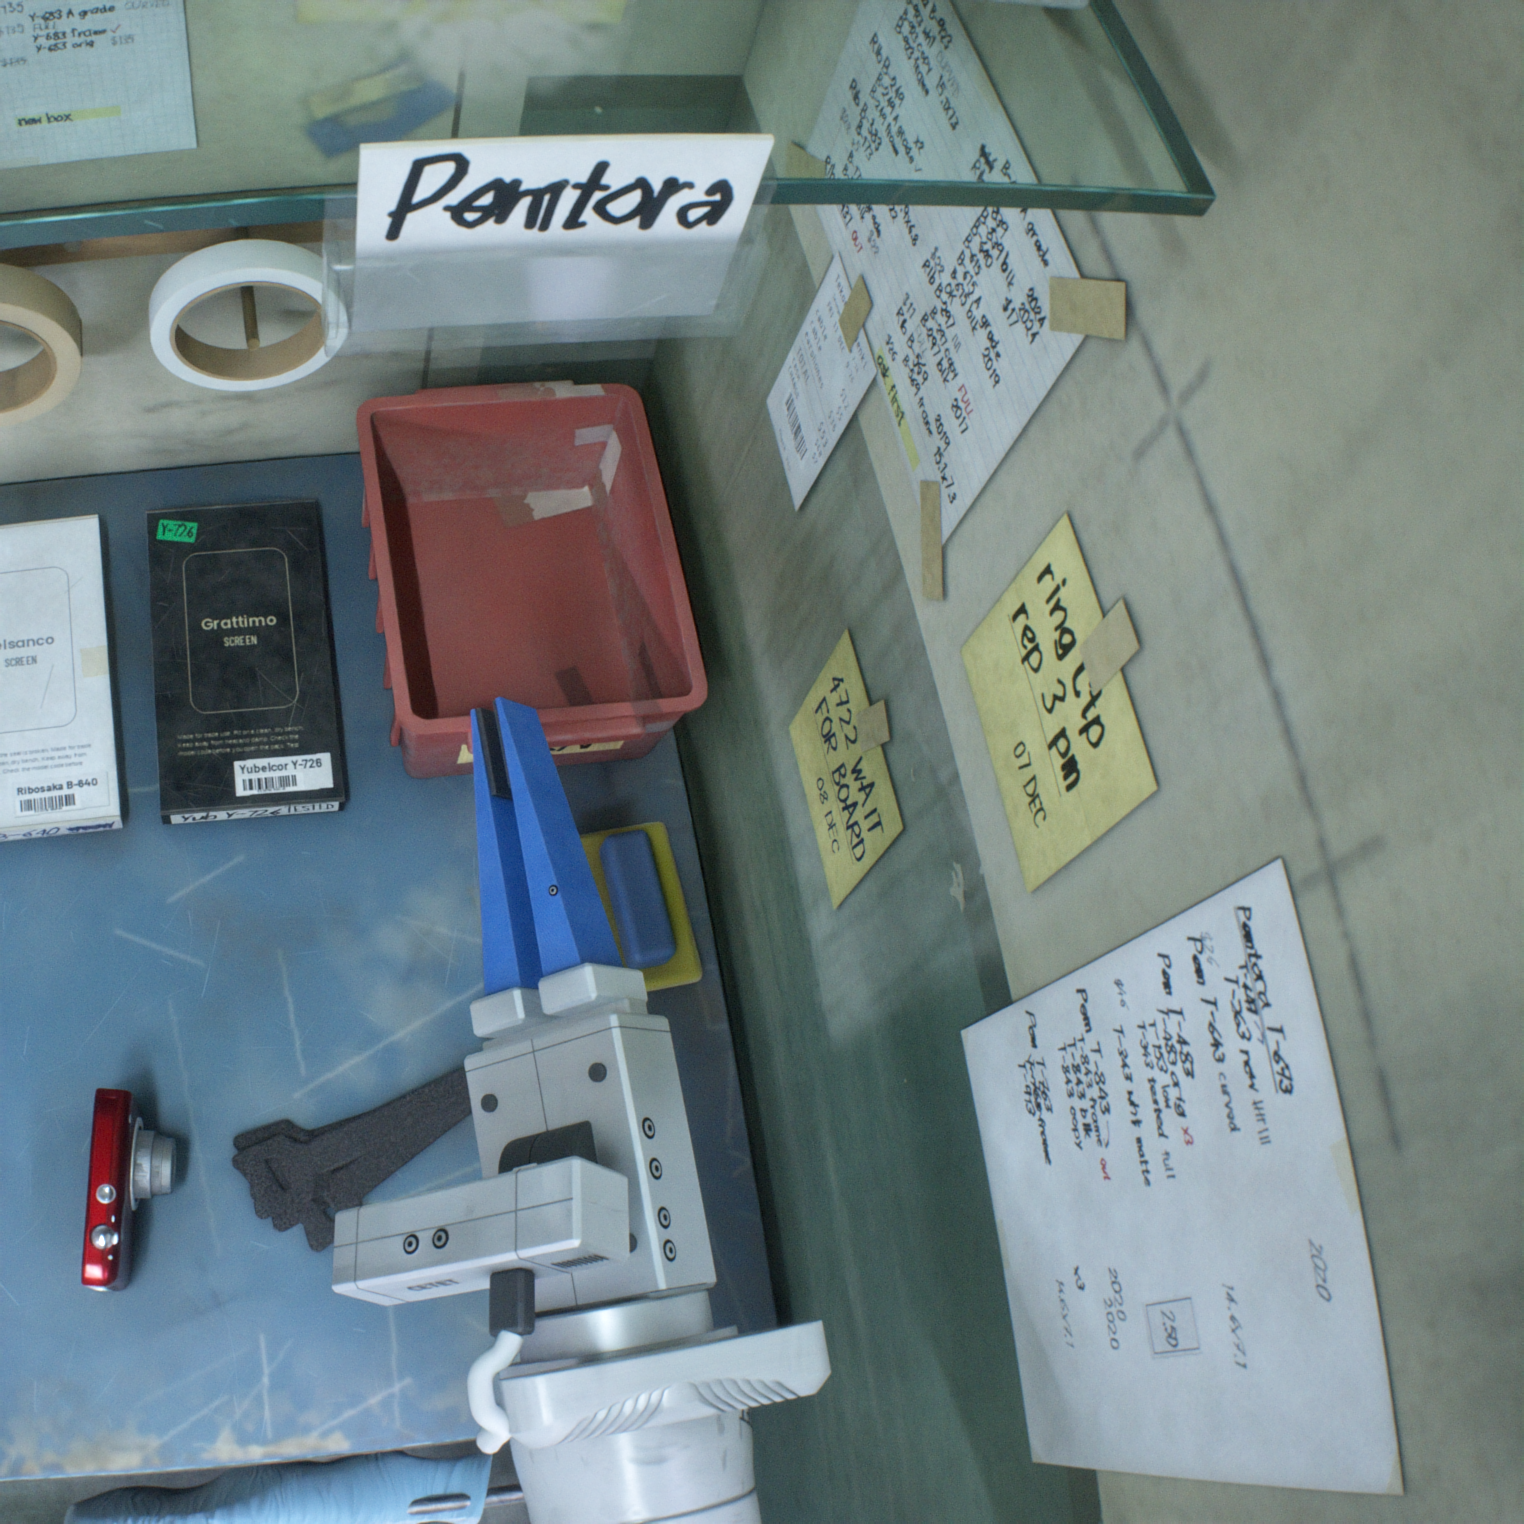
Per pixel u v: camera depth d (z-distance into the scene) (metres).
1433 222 0.259
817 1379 0.388
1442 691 0.278
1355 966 0.314
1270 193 0.312
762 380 0.685
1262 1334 0.349
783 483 0.675
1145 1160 0.411
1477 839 0.270
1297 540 0.324
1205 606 0.367
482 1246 0.408
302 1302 0.739
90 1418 0.714
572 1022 0.486
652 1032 0.476
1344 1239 0.316
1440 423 0.269
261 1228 0.752
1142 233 0.370
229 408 0.865
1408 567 0.285
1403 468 0.283
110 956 0.801
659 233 0.301
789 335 0.644
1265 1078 0.351
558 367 0.861
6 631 0.848
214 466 0.913
